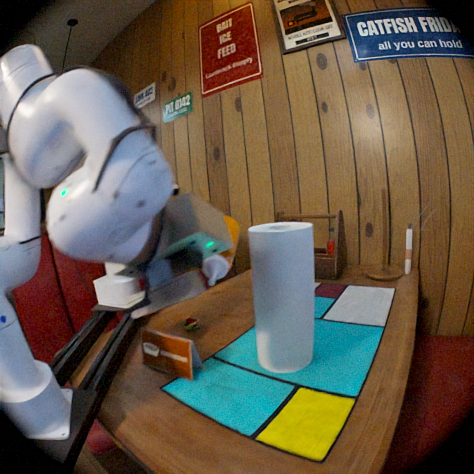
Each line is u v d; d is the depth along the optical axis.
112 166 0.175
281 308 0.444
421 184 0.878
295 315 0.445
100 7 1.486
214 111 1.444
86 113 0.166
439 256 0.865
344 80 0.983
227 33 1.286
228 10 1.244
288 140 1.211
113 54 2.106
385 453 0.213
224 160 1.458
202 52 1.421
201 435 0.311
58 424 0.233
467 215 0.765
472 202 0.743
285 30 1.072
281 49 1.123
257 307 0.478
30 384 0.230
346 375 0.417
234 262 1.531
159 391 0.422
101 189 0.178
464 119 0.695
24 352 0.243
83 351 0.521
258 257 0.453
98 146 0.171
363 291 0.800
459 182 0.769
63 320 0.879
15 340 0.231
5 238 0.271
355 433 0.271
